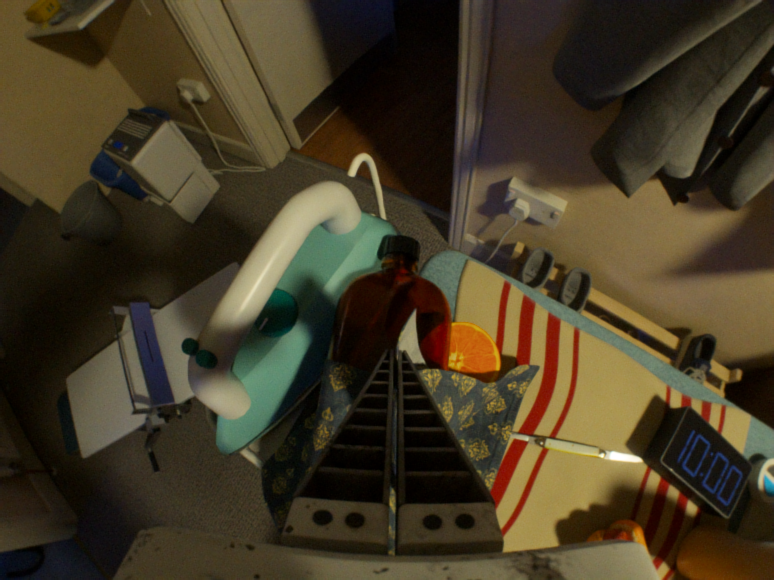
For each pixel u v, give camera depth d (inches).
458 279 14.23
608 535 9.16
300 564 2.17
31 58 36.03
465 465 3.72
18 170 44.10
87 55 45.18
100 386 47.08
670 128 12.35
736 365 32.40
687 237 24.29
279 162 60.84
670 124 12.23
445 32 69.47
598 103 15.65
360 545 2.66
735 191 12.13
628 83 12.82
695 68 9.69
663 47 9.83
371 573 2.14
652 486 10.59
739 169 11.35
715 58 8.66
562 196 30.58
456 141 31.78
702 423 9.89
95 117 54.16
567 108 22.04
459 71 24.13
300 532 2.69
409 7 75.05
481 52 21.37
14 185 64.56
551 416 12.11
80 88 47.80
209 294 49.55
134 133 43.20
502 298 13.74
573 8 15.11
